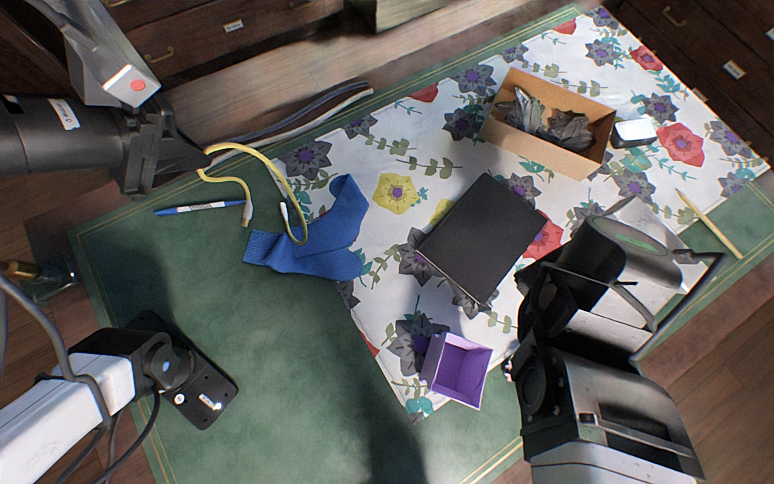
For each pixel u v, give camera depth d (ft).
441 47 2.326
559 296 0.774
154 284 1.698
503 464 1.537
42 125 0.720
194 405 1.507
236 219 1.834
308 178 1.937
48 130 0.729
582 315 0.691
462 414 1.593
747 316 1.837
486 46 2.351
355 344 1.665
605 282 0.628
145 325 1.601
